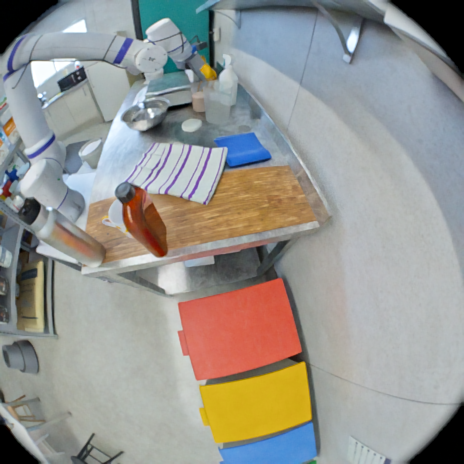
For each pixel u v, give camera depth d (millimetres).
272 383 529
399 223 245
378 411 208
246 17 404
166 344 1075
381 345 288
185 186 494
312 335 678
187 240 443
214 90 789
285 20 251
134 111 616
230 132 620
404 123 159
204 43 431
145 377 961
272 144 598
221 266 1094
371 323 337
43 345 913
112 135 636
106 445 567
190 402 905
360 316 384
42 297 970
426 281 180
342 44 157
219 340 600
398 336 237
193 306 647
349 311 434
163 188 477
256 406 488
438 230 150
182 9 543
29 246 1182
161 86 625
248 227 460
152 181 502
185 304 649
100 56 224
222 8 369
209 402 496
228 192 501
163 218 466
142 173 527
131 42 238
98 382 886
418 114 118
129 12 736
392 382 209
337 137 358
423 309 179
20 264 1085
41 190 401
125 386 910
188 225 459
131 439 676
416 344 176
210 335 606
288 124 560
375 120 224
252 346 591
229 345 593
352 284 419
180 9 539
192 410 876
